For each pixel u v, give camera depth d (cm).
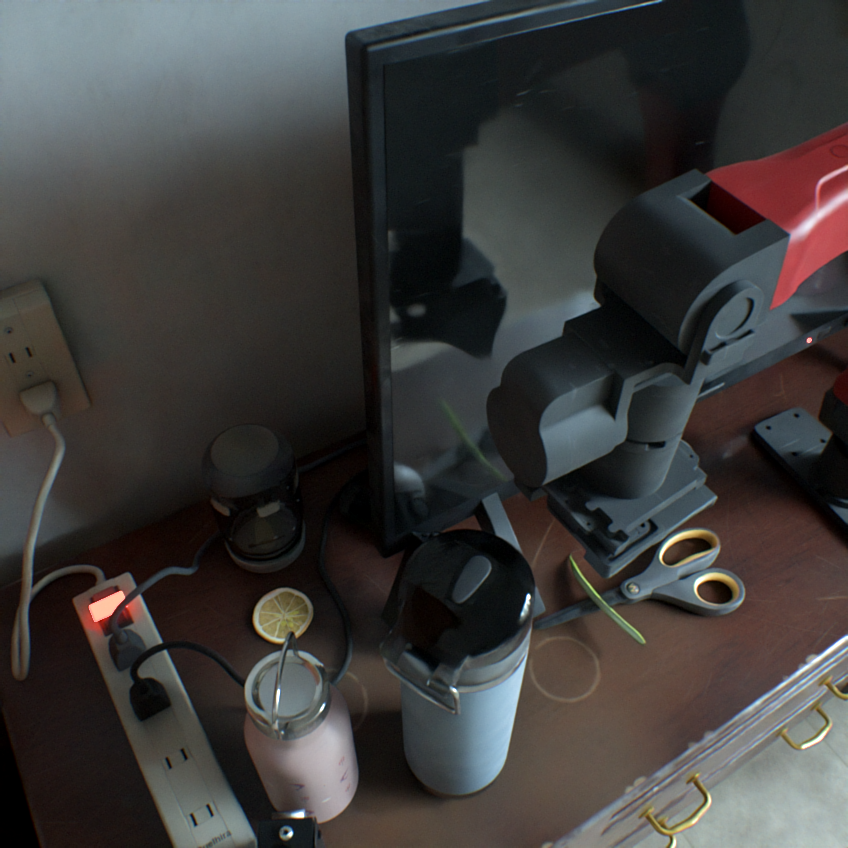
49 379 64.3
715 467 84.3
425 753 56.1
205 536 78.2
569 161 50.2
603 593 73.5
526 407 41.3
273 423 87.1
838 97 61.0
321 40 62.2
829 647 70.7
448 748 53.7
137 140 59.6
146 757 60.7
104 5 52.5
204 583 74.7
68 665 69.1
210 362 77.1
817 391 91.7
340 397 90.1
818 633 71.6
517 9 41.4
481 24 40.6
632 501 51.1
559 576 75.5
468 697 47.6
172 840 56.8
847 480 77.4
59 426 72.5
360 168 43.5
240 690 67.9
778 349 84.7
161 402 77.1
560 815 61.3
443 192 46.5
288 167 68.0
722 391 91.6
